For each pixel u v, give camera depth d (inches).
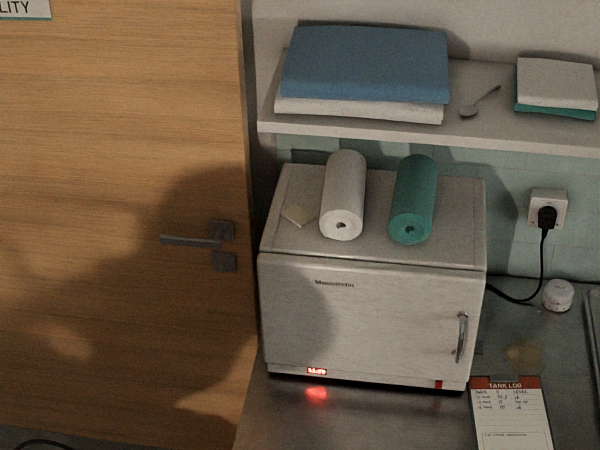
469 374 65.83
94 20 62.00
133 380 88.25
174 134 67.58
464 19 64.31
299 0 65.36
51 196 73.68
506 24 64.02
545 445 64.36
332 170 65.15
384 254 61.54
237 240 73.72
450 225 63.92
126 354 85.72
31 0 61.46
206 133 67.08
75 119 68.03
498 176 72.63
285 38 67.64
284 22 66.75
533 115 60.13
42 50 64.27
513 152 70.88
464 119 59.76
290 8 65.90
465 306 61.17
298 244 62.49
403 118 58.88
